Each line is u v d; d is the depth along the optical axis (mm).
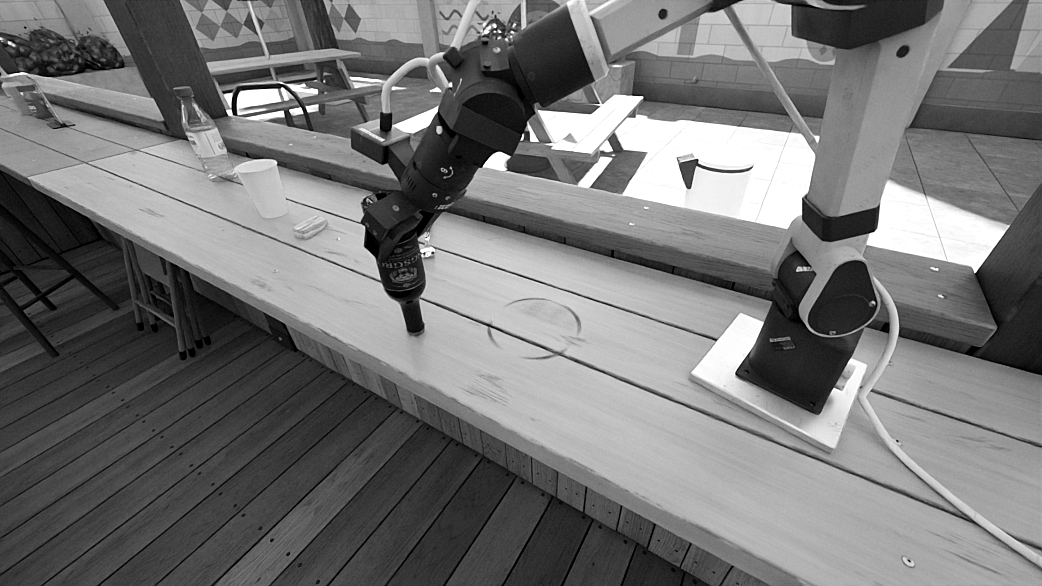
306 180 1067
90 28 5926
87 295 2334
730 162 2093
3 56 2293
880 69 294
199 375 1828
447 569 1200
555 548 1237
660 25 295
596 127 3149
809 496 392
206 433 1587
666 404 480
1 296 1777
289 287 686
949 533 363
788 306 431
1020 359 509
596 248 763
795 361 452
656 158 3908
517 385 508
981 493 390
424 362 543
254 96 6606
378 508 1345
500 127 336
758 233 693
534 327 593
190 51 1297
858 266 365
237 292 703
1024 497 387
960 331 519
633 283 673
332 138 1186
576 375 519
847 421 457
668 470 416
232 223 880
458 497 1367
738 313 607
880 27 265
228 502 1371
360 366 1651
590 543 1246
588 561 1208
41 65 5286
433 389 508
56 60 5365
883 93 303
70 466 1489
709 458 425
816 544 359
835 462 419
